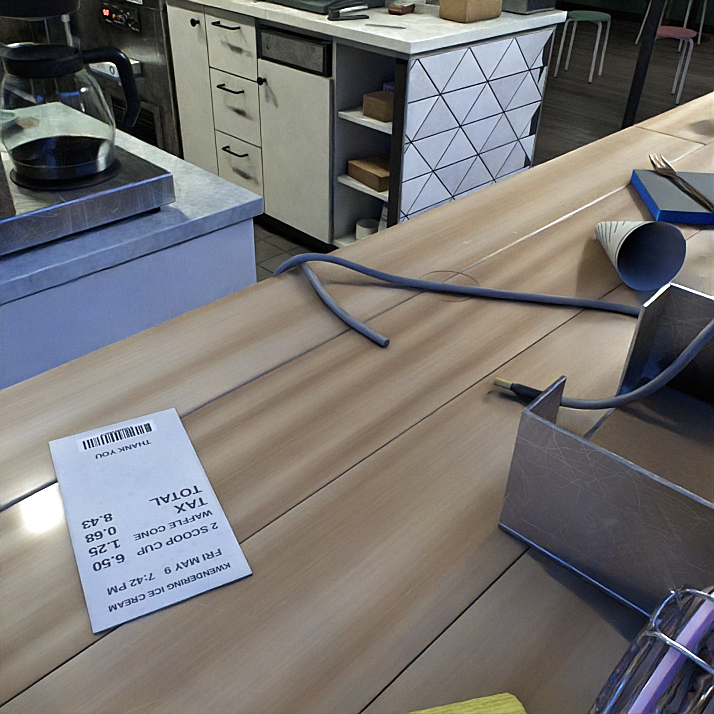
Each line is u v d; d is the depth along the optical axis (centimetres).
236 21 268.7
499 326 57.5
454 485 42.8
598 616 35.6
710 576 31.8
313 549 38.5
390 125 242.3
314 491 42.1
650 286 63.4
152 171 106.0
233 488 42.1
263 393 49.5
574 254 68.4
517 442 36.4
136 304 106.4
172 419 46.8
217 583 36.4
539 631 34.8
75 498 40.9
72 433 45.6
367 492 42.1
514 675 32.9
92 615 34.7
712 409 46.6
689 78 562.6
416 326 57.1
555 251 68.8
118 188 100.8
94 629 34.1
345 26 230.1
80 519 39.7
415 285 61.9
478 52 241.8
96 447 44.4
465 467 44.1
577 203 78.7
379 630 34.6
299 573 37.2
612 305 59.5
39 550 38.0
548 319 58.6
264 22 260.9
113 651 33.3
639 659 23.4
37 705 31.1
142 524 39.5
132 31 318.8
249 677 32.5
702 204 76.0
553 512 36.7
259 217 321.0
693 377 48.0
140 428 46.0
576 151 92.8
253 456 44.3
